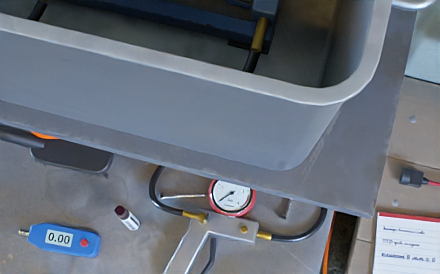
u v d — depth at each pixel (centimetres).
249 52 66.4
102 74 48.8
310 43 70.0
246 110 48.0
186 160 67.6
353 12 55.1
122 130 67.3
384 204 110.4
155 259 110.9
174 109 53.3
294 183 66.9
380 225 108.7
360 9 49.9
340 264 194.9
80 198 113.6
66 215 112.9
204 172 67.3
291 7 71.1
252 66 66.2
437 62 108.4
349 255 119.0
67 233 109.9
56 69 50.9
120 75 47.8
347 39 54.1
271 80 41.0
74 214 112.9
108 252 111.3
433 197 110.5
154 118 58.2
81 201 113.5
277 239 109.9
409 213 110.0
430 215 109.8
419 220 108.7
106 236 111.9
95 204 113.3
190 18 68.1
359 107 68.7
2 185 114.4
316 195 66.5
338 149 67.6
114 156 115.3
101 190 113.9
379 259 107.3
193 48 70.1
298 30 70.4
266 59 69.7
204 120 54.2
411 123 113.7
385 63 69.8
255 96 44.1
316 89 40.8
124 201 113.3
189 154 67.8
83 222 112.6
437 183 109.6
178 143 66.1
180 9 68.4
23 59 50.6
